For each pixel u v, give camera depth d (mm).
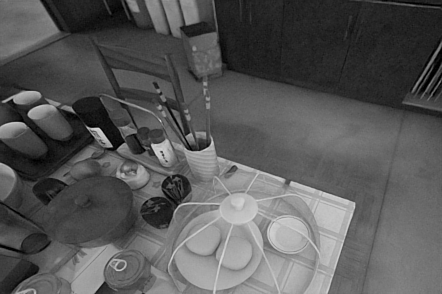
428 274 1253
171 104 974
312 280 490
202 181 639
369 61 1787
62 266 519
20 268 477
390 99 1931
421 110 1962
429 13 1485
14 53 2540
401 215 1450
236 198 377
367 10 1580
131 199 532
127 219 525
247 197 409
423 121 1924
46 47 2622
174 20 2629
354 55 1796
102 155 703
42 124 666
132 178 605
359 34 1689
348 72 1901
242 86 2234
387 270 1266
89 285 496
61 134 703
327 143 1801
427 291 1206
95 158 686
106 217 499
